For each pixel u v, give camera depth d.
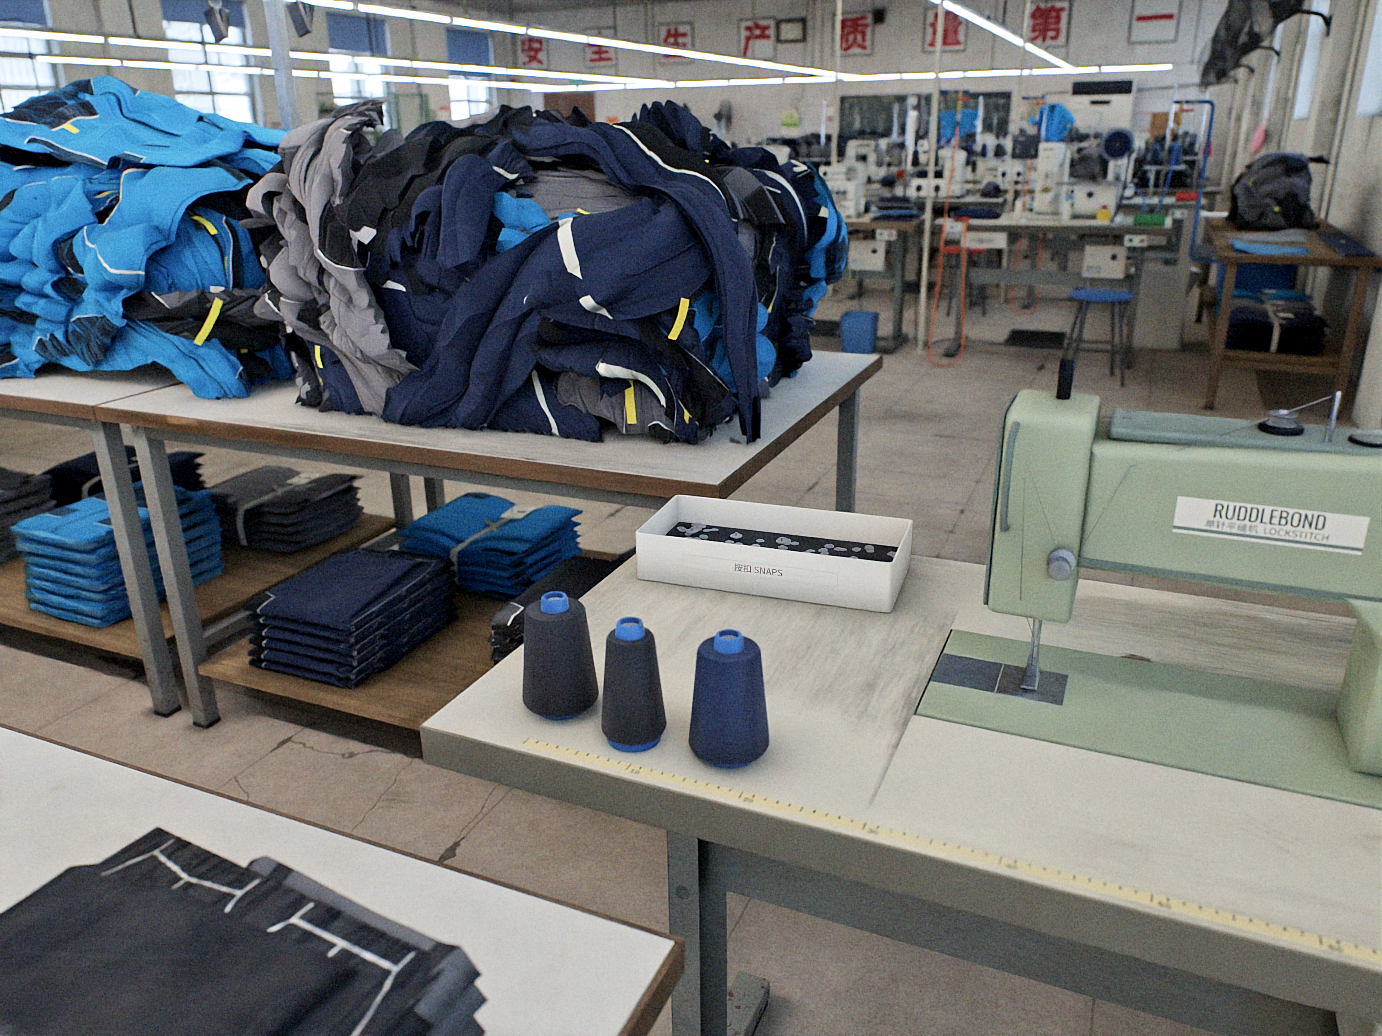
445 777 2.116
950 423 4.580
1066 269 9.034
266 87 19.070
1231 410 4.713
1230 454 0.790
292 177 1.726
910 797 0.807
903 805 0.798
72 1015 0.547
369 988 0.571
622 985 0.698
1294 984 0.660
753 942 1.674
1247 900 0.695
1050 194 5.456
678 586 1.187
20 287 2.135
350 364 1.885
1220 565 0.815
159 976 0.573
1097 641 1.046
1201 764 0.837
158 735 2.282
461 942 0.737
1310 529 0.780
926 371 5.560
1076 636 1.057
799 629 1.081
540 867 1.852
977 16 9.709
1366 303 5.173
